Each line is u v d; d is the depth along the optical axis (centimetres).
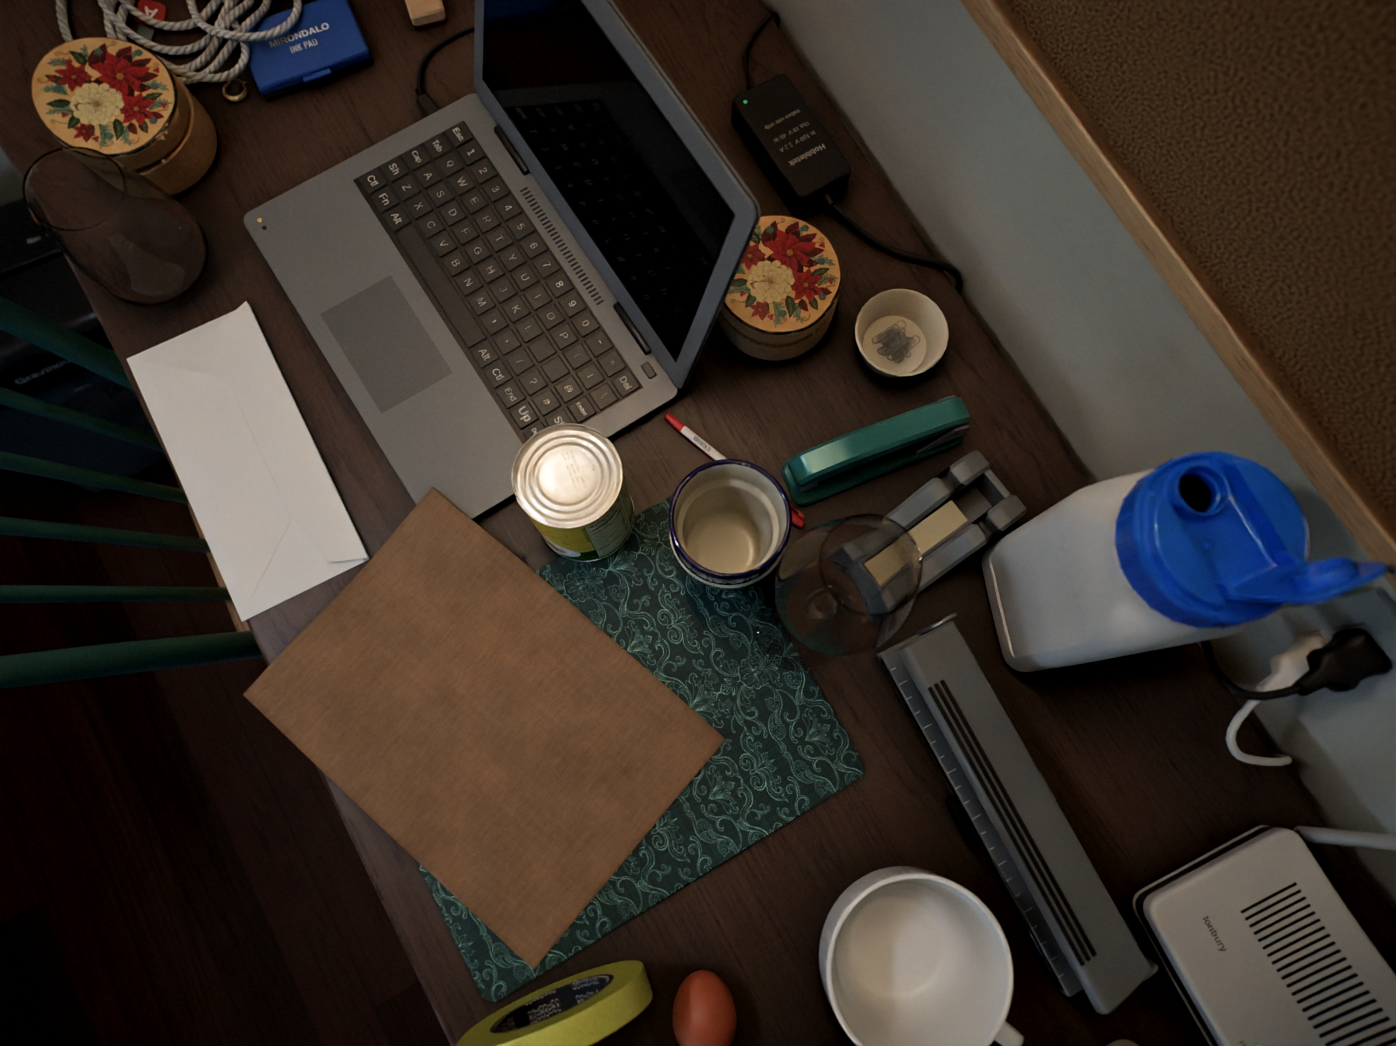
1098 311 67.0
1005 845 63.2
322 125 81.3
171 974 134.9
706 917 68.2
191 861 138.1
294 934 136.2
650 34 83.9
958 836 69.7
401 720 70.2
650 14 84.4
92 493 149.5
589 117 66.3
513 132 78.1
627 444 75.8
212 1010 134.0
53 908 136.6
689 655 71.9
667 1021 66.7
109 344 119.9
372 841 68.9
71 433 132.9
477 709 70.5
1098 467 77.4
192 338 76.6
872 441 70.4
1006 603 69.8
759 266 72.4
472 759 69.7
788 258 72.6
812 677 71.8
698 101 82.6
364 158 79.4
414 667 71.0
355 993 134.7
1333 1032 64.4
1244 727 71.9
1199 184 51.6
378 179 78.8
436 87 82.4
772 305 71.8
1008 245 73.0
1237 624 49.2
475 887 67.8
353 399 74.8
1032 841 62.9
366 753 69.6
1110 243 62.2
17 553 147.3
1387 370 47.1
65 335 91.6
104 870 137.7
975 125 69.0
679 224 63.0
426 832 68.5
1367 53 41.1
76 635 144.8
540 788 69.3
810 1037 66.6
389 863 68.6
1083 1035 67.0
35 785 140.0
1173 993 67.7
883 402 76.9
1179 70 49.1
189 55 82.5
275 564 72.7
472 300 76.6
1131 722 71.8
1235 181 49.4
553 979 67.1
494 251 77.8
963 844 69.6
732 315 71.7
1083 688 72.3
